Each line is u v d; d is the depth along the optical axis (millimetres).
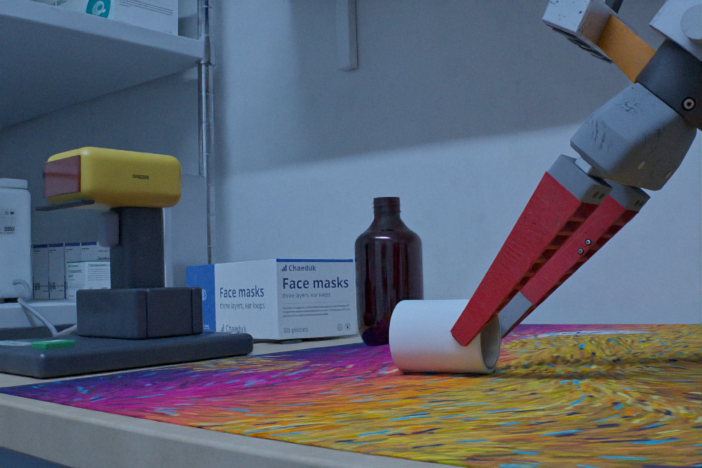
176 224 964
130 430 364
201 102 1290
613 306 919
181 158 1411
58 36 1119
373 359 624
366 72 1154
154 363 615
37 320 1033
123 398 446
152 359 612
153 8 1271
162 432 351
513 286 454
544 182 428
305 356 664
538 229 436
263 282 818
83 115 1615
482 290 470
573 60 954
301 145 1231
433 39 1082
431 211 1081
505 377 486
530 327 897
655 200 889
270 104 1274
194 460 335
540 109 982
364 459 289
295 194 1237
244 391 466
